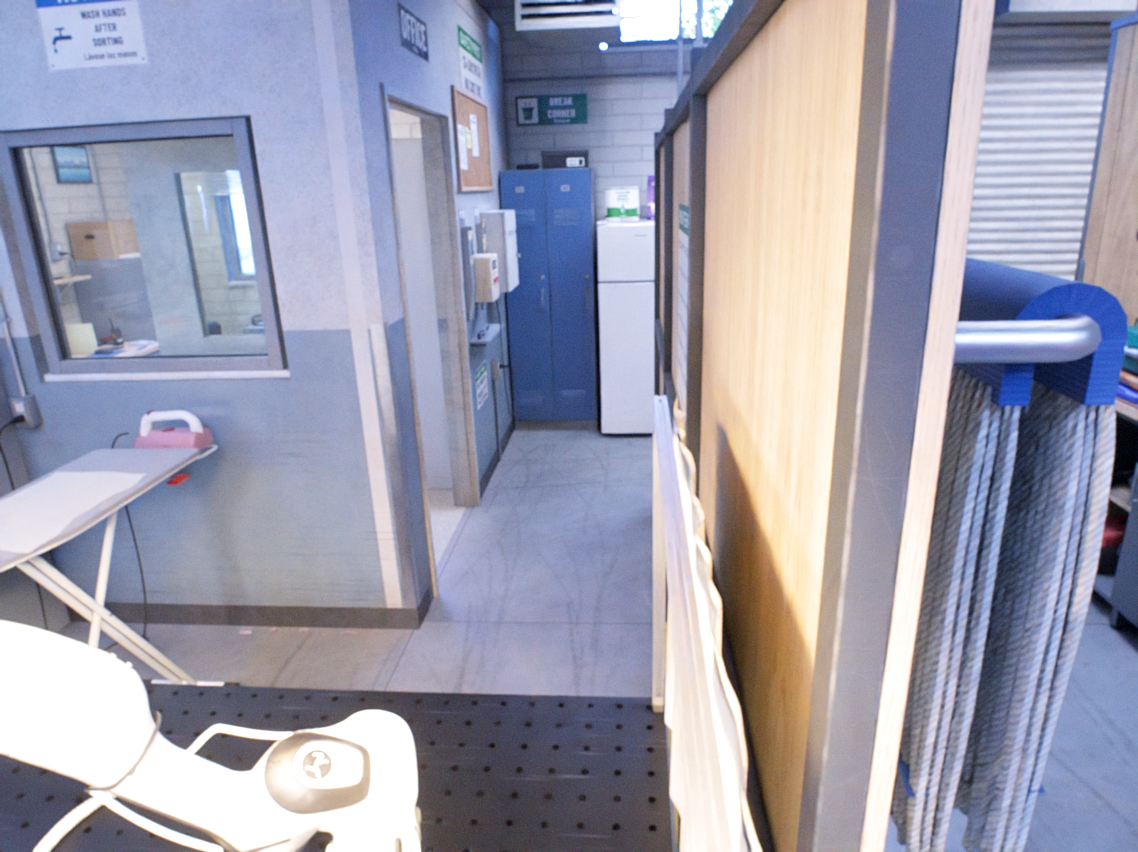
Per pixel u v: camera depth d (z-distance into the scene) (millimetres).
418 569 2920
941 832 519
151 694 1314
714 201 1226
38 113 2375
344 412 2643
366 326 2537
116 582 2945
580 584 3215
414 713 1253
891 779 432
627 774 1108
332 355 2578
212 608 2949
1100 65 4621
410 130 5081
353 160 2363
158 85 2325
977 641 468
